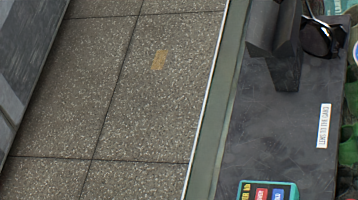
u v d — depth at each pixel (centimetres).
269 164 104.3
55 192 239.7
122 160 238.2
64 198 236.8
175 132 237.8
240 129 110.1
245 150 107.3
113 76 264.4
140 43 270.3
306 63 113.6
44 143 255.4
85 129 252.7
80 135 251.8
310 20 112.6
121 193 229.9
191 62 255.1
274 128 108.0
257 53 105.7
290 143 105.3
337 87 108.6
